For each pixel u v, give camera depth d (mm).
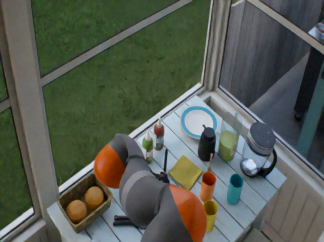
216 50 2473
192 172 2056
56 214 1841
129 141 1359
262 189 2020
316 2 3642
